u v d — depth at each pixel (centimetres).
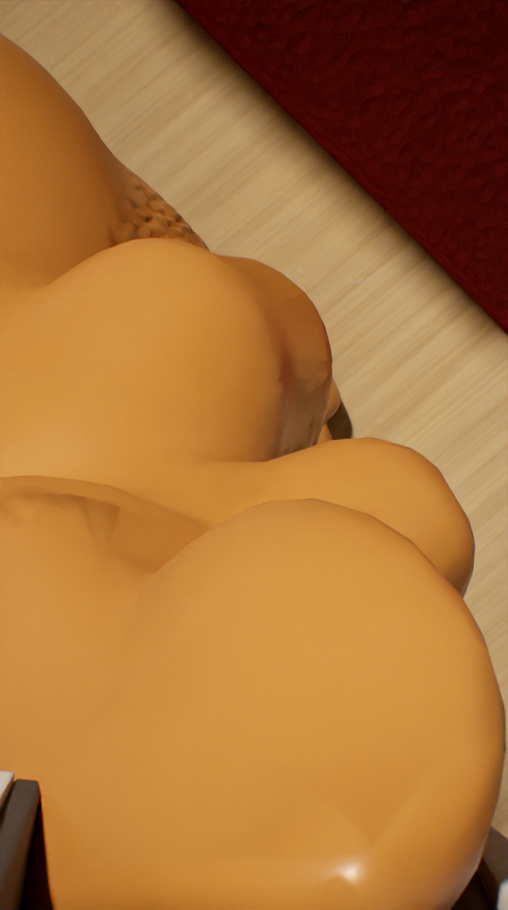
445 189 35.2
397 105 34.7
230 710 12.3
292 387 23.1
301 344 23.5
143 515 17.7
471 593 37.5
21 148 25.2
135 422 20.5
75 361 21.0
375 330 35.9
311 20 34.0
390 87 34.6
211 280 22.1
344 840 10.5
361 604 12.5
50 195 25.2
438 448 36.7
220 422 21.2
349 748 11.4
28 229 24.5
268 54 34.0
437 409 36.5
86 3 33.4
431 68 34.6
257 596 13.0
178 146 34.3
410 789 10.9
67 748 13.3
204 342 21.5
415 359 36.2
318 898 10.3
